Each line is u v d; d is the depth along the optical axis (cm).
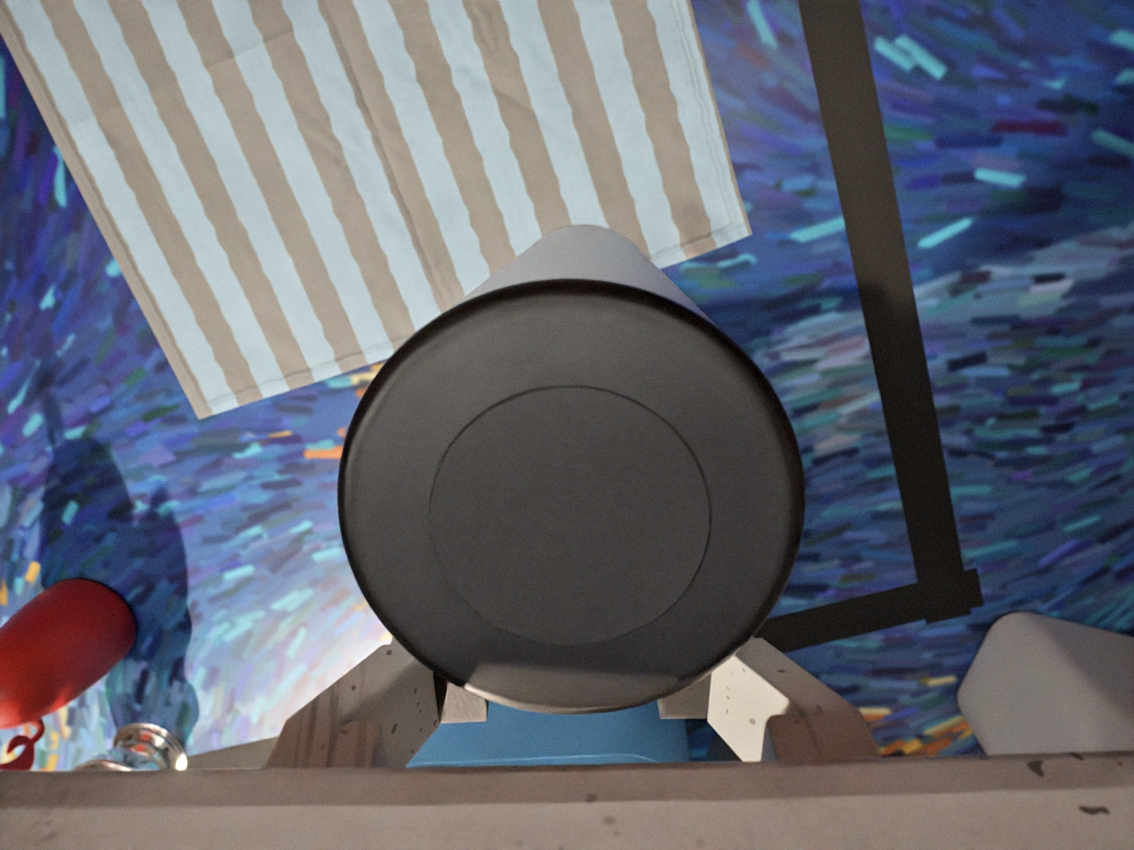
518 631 10.2
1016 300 41.5
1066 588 47.2
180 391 46.5
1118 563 46.4
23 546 51.0
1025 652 44.4
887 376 43.4
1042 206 39.8
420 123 40.3
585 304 8.9
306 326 44.5
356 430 9.5
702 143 39.8
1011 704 44.0
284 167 41.5
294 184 41.8
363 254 42.9
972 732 51.3
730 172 40.2
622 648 10.3
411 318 43.9
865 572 47.7
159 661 53.5
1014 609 47.9
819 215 40.7
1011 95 38.2
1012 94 38.1
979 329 42.2
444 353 9.1
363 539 9.9
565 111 39.7
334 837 7.8
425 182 41.3
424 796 8.3
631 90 39.1
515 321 9.0
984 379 43.1
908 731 51.5
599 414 9.3
